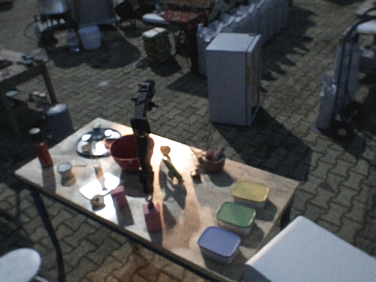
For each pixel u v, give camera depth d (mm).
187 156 2401
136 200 2098
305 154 3559
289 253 1588
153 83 2189
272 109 4299
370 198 3013
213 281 1781
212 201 2041
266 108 4329
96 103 4788
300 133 3851
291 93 4577
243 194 1968
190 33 5001
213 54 3702
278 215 1917
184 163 2343
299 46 5814
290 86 4731
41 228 3040
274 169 3413
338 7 7309
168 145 2402
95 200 2088
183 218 1955
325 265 1525
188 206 2025
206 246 1706
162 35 5572
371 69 4234
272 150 3654
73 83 5364
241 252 1745
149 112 4480
